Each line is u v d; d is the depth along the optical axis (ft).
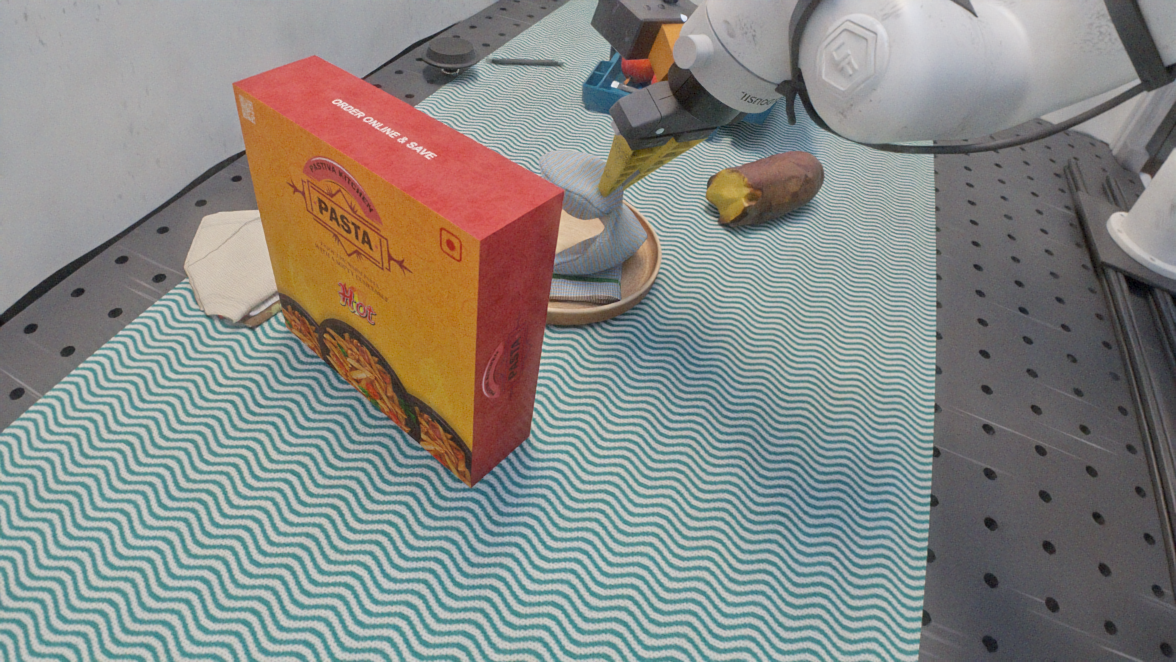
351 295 1.376
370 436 1.551
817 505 1.547
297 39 2.389
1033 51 1.005
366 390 1.595
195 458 1.452
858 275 2.195
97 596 1.206
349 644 1.218
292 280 1.554
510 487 1.499
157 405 1.536
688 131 1.521
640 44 1.410
